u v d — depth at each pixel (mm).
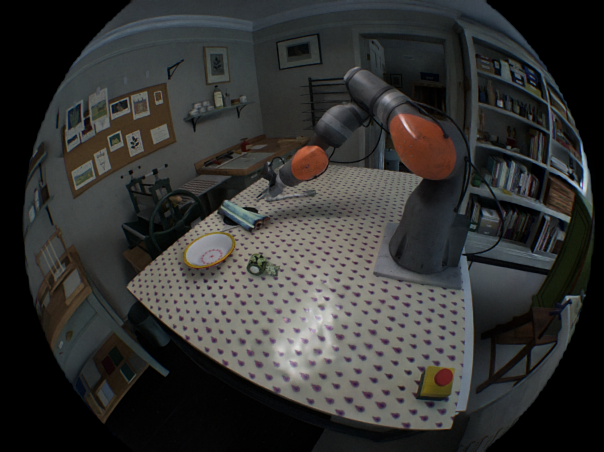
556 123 744
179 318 583
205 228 1020
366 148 2248
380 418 324
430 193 594
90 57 451
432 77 2950
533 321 526
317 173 900
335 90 1970
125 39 698
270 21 1692
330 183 1320
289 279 711
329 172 1478
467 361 384
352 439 757
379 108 647
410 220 636
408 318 537
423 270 637
